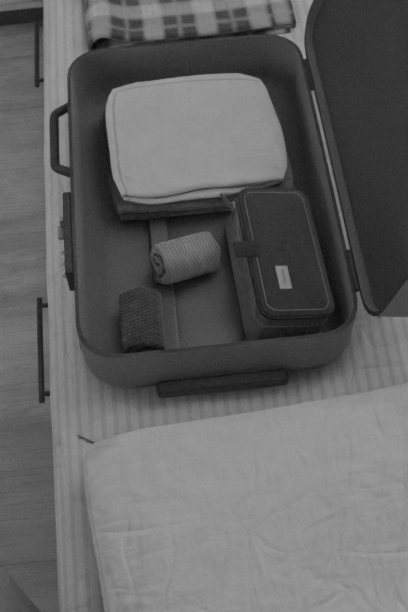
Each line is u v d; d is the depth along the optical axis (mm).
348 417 1109
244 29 1552
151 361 1156
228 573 997
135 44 1550
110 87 1465
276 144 1347
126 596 1009
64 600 1122
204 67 1453
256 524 1027
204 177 1313
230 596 985
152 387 1245
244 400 1234
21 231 2074
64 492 1187
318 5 1367
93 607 1101
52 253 1373
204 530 1023
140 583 1008
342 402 1133
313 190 1374
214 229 1366
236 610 978
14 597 1359
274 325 1202
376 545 1052
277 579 1003
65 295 1323
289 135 1450
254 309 1204
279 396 1240
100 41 1550
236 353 1164
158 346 1219
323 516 1046
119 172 1322
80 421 1222
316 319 1207
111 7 1565
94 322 1278
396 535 1056
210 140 1347
